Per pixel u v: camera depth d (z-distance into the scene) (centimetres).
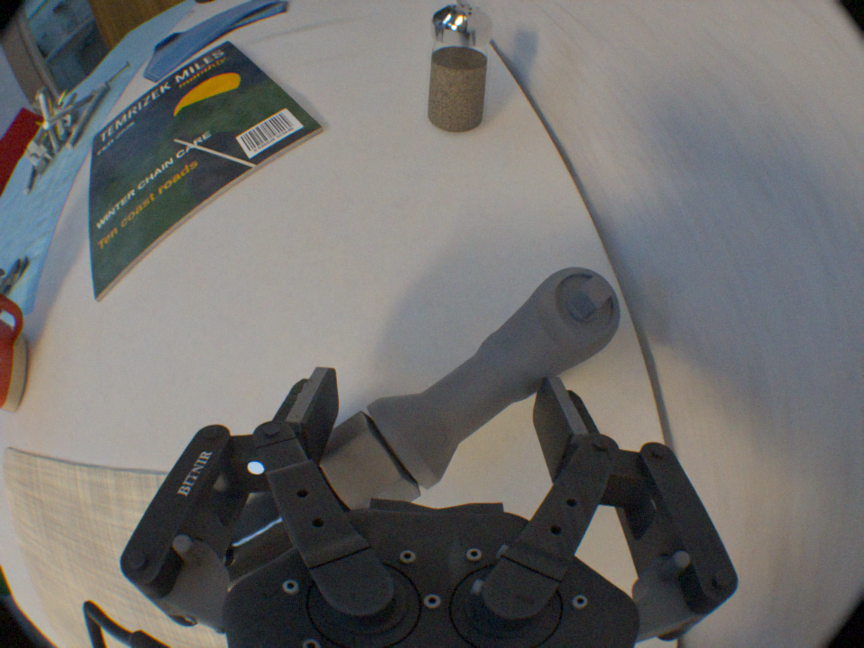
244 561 10.2
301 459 8.5
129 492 13.2
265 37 28.8
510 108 23.0
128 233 18.7
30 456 12.5
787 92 5.3
